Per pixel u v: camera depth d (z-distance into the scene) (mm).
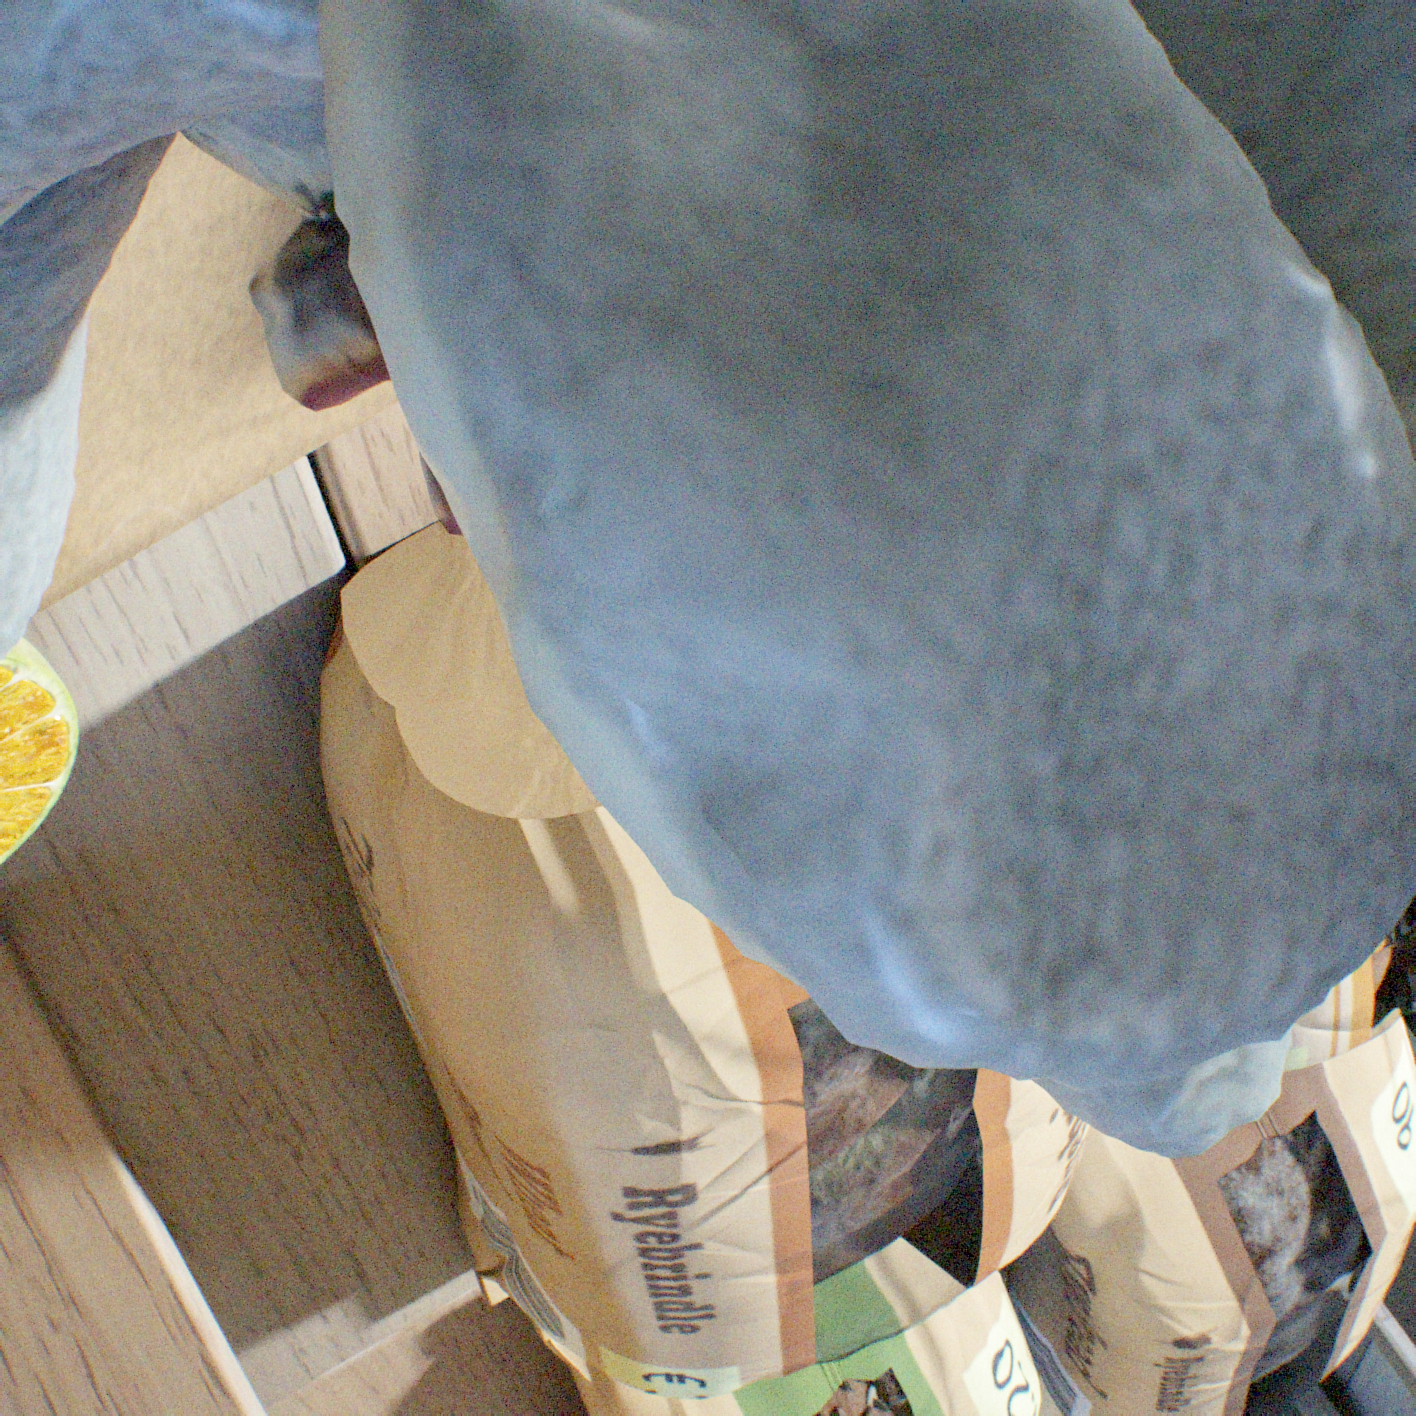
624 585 130
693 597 130
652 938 426
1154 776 142
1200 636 143
